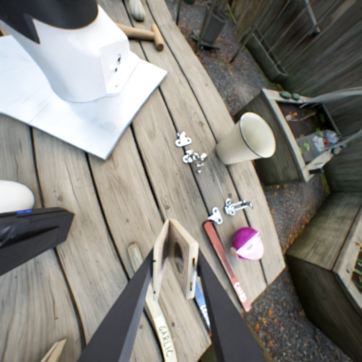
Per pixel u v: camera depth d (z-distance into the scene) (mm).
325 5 1698
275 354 1065
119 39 178
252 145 261
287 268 1345
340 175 1997
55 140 189
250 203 228
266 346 1049
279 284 1260
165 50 323
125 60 231
